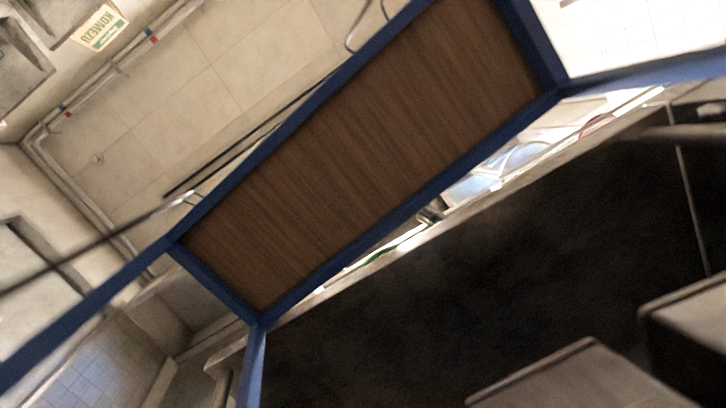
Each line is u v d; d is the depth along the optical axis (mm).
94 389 1613
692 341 335
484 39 472
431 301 595
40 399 1377
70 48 1627
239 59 1947
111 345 1855
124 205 2269
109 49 1842
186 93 2013
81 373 1602
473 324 614
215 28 1889
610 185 519
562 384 374
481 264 568
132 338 2024
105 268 2175
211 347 1887
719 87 439
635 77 368
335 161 534
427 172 541
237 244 586
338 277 1155
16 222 1837
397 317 607
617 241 554
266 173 541
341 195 555
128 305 1808
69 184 2115
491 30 468
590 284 584
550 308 602
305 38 1910
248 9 1856
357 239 573
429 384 666
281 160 533
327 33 1906
